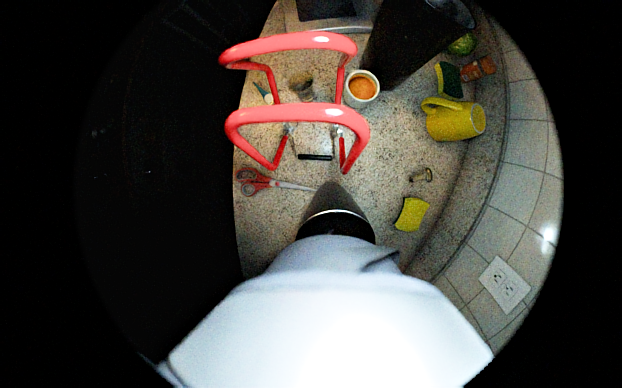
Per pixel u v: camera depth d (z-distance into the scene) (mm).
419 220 266
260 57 200
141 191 646
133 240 1204
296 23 156
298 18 150
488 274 106
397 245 325
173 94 590
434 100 160
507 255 81
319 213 119
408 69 123
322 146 258
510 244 82
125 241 1038
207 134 1141
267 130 255
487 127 152
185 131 1020
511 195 101
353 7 127
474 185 194
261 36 180
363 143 54
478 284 119
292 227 327
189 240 1772
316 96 227
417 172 257
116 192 331
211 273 2050
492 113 130
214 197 1388
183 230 1706
